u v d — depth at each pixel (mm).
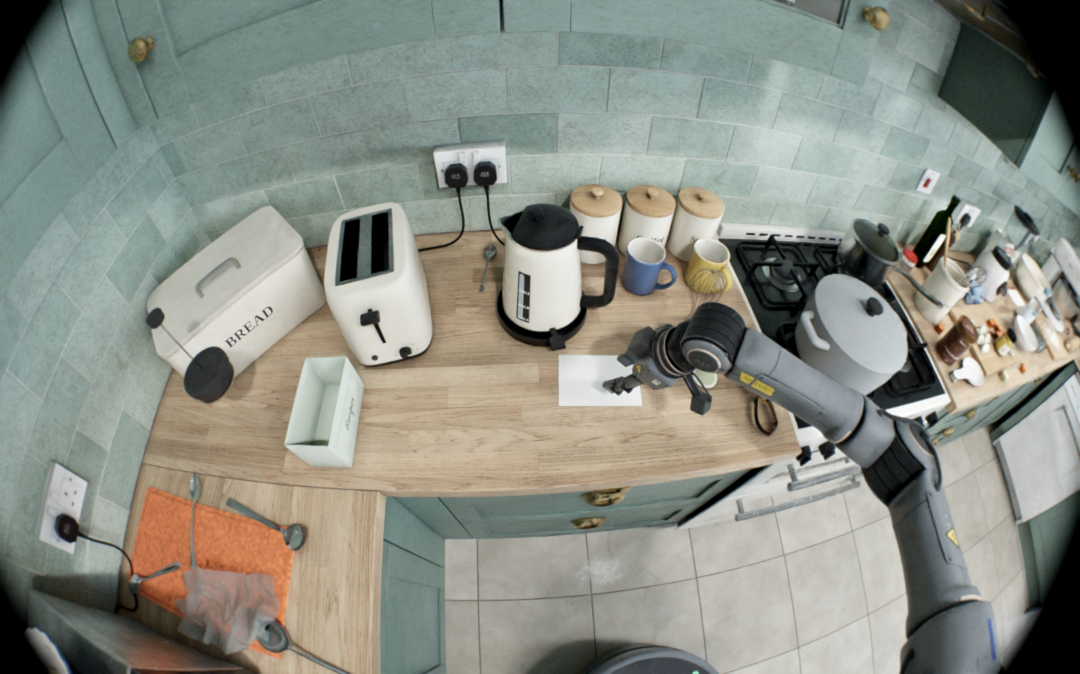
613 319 818
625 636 1159
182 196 769
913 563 236
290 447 566
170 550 507
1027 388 964
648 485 811
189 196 783
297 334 810
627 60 655
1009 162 416
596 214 799
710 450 648
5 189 150
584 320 804
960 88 482
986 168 693
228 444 653
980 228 904
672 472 629
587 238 655
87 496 428
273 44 326
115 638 252
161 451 630
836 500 1372
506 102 727
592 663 1046
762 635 1094
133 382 616
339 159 788
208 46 301
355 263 766
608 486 642
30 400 325
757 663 1031
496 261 921
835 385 388
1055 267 744
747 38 348
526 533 1210
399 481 628
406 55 626
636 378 577
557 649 1143
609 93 713
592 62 660
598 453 655
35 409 335
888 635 954
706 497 992
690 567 1292
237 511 577
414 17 335
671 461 641
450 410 706
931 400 673
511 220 696
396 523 794
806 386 392
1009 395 931
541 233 638
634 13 340
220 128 665
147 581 459
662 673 885
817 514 1350
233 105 632
